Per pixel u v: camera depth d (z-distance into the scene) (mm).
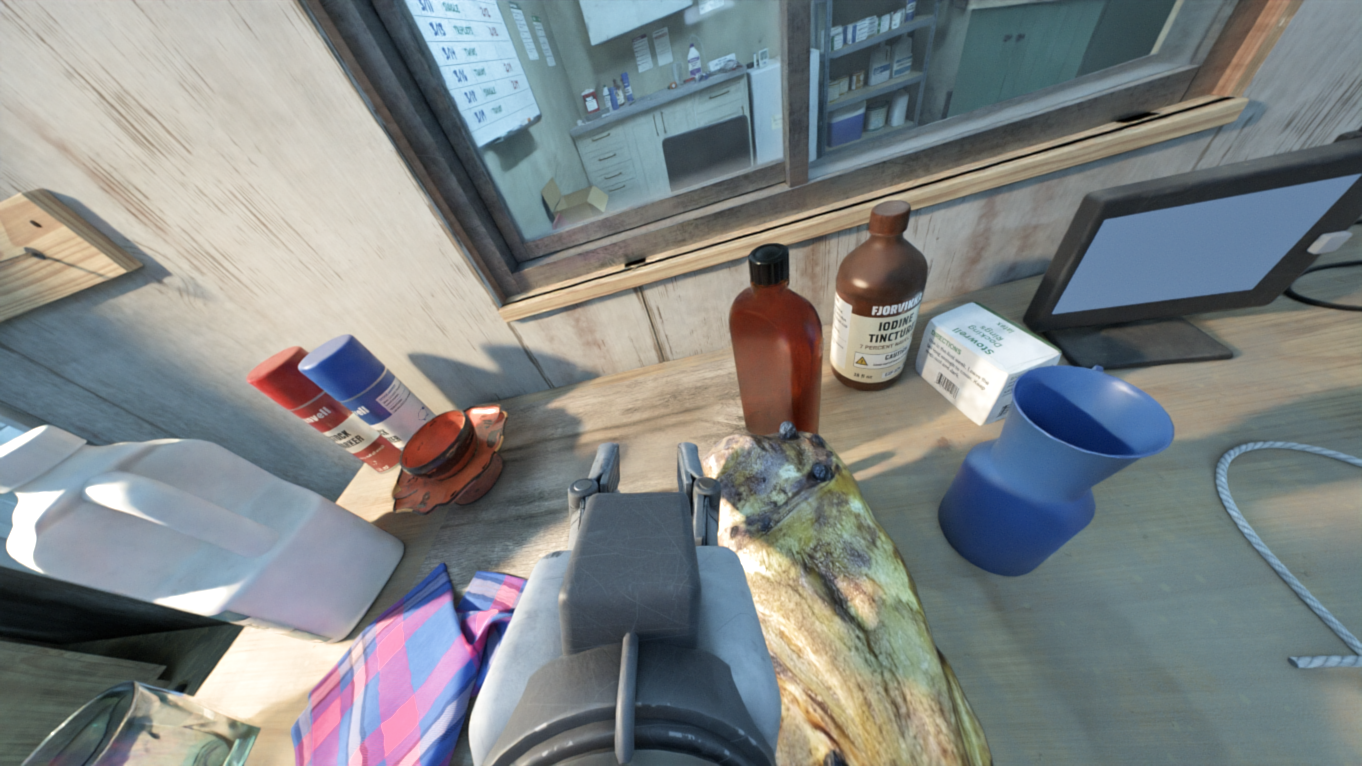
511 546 393
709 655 75
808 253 440
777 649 157
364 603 381
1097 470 177
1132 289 320
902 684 143
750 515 202
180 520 271
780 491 206
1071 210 410
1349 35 313
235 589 296
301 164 369
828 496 194
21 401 597
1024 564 241
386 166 371
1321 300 335
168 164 367
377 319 497
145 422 636
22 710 1113
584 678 66
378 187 384
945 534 283
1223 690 200
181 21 298
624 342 529
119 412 617
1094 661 221
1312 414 277
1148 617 227
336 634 361
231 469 328
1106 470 176
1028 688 220
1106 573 247
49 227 390
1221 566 234
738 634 83
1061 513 206
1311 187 255
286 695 348
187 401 602
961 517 258
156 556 288
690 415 454
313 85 327
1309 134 362
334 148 360
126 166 368
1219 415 294
